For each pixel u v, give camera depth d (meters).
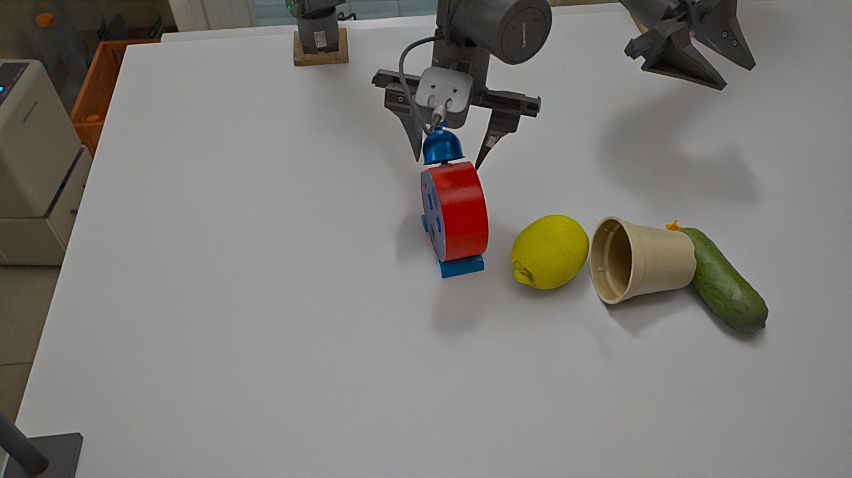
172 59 1.065
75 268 0.791
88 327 0.737
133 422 0.665
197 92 1.009
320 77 1.033
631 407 0.674
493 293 0.766
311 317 0.745
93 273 0.786
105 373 0.700
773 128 0.952
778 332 0.731
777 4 1.167
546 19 0.597
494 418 0.667
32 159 1.724
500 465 0.635
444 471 0.632
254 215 0.846
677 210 0.849
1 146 1.608
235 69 1.047
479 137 0.941
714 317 0.744
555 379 0.694
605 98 0.998
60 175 1.852
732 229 0.828
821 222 0.836
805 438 0.652
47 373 0.700
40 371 0.702
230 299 0.761
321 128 0.955
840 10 1.154
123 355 0.714
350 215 0.845
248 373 0.700
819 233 0.824
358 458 0.640
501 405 0.676
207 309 0.753
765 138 0.938
